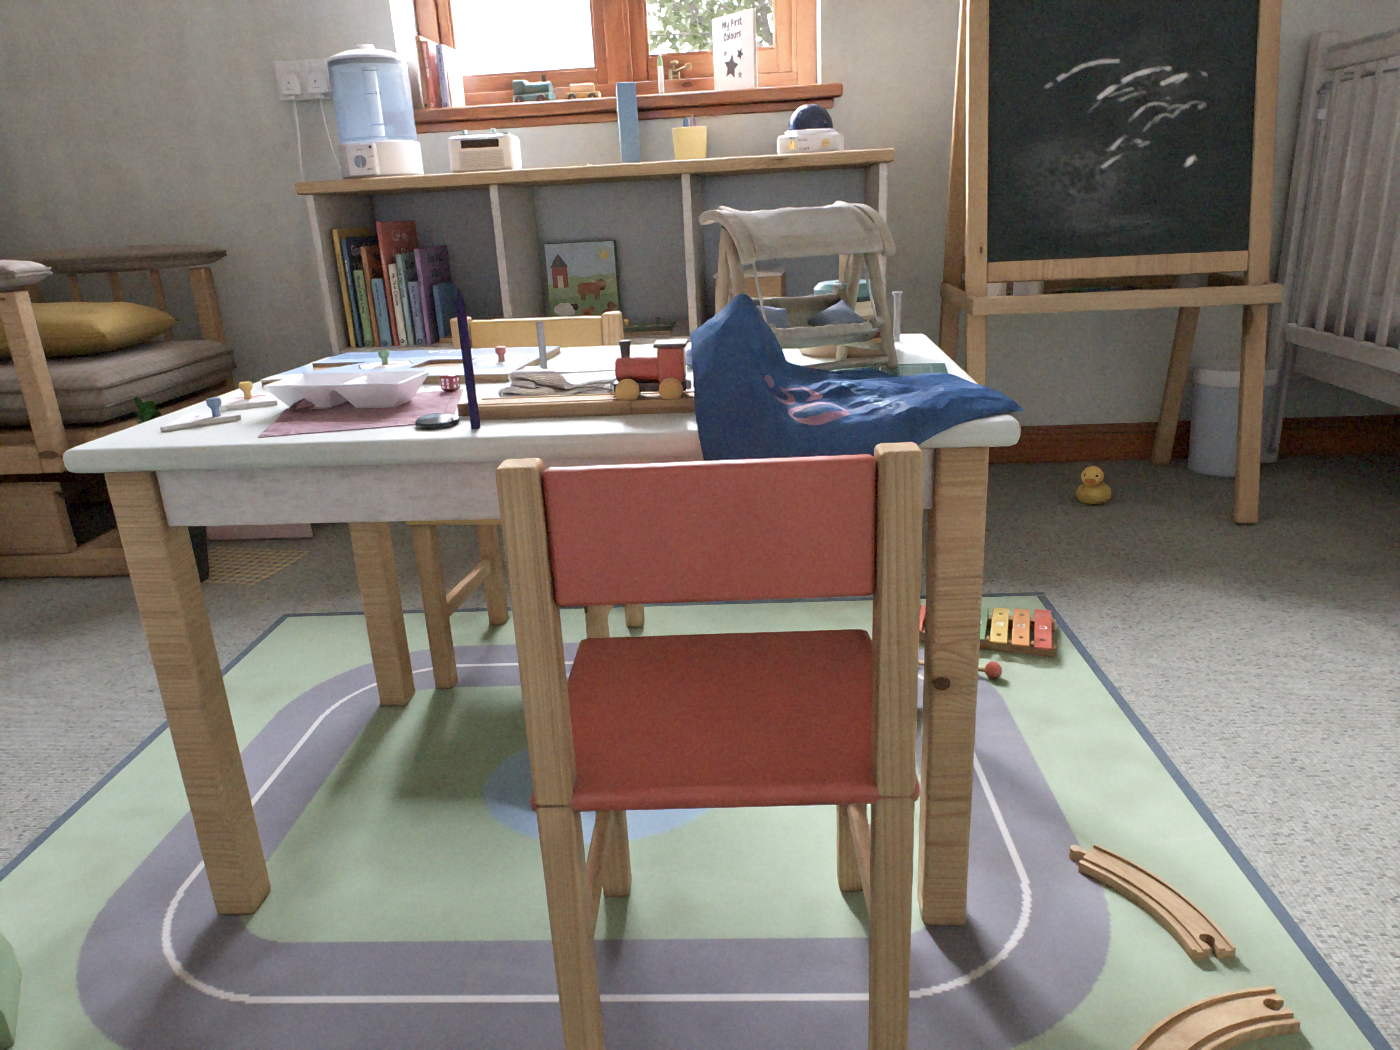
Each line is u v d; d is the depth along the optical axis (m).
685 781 0.696
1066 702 1.328
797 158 1.974
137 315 2.179
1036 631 1.488
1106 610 1.616
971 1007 0.842
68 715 1.448
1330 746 1.203
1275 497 2.132
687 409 0.840
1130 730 1.252
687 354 1.060
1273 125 1.861
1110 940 0.908
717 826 1.104
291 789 1.220
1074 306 1.887
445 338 2.222
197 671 0.912
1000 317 2.400
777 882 1.009
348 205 2.264
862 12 2.206
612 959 0.917
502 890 1.019
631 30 2.426
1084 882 0.985
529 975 0.903
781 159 1.977
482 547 1.626
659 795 0.688
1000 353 2.428
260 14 2.308
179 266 2.393
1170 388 2.312
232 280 2.522
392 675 1.396
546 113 2.297
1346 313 2.043
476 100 2.491
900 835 0.691
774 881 1.010
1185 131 1.882
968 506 0.797
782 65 2.424
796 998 0.862
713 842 1.077
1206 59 1.861
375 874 1.054
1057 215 1.924
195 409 0.979
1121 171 1.902
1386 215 2.192
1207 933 0.894
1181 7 1.852
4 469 1.919
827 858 1.041
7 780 1.283
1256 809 1.091
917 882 0.998
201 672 0.918
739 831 1.093
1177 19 1.856
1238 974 0.862
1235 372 2.202
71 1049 0.848
